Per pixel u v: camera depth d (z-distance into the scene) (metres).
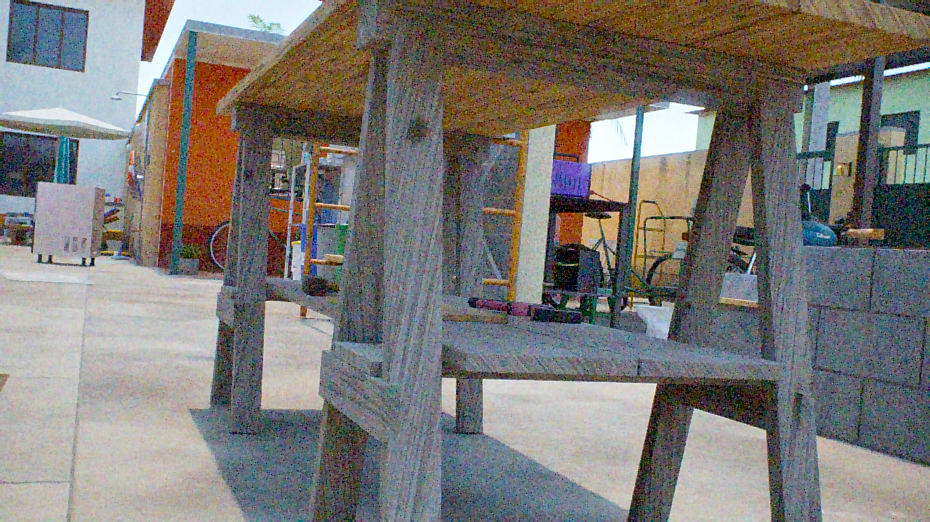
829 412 2.837
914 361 2.561
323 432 1.371
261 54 10.307
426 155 1.169
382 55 1.252
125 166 20.461
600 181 15.494
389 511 1.071
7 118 14.502
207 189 10.877
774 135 1.408
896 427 2.601
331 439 1.374
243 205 2.290
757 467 2.304
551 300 8.231
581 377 1.253
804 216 7.036
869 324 2.717
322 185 11.408
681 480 2.092
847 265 2.812
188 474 1.794
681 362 1.219
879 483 2.236
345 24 1.406
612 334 1.568
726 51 1.377
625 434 2.605
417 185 1.156
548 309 1.750
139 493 1.639
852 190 10.326
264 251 2.291
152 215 10.983
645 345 1.402
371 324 1.349
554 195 4.904
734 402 1.463
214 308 5.720
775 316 1.349
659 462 1.615
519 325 1.597
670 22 1.241
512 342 1.271
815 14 1.154
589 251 5.118
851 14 1.176
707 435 2.698
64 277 7.396
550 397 3.187
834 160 10.611
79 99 20.222
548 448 2.324
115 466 1.808
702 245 1.528
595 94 1.816
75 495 1.596
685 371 1.222
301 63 1.748
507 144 4.477
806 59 1.385
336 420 1.368
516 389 3.311
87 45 20.236
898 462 2.526
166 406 2.458
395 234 1.133
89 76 20.279
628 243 11.526
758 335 3.088
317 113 2.402
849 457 2.539
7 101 19.679
